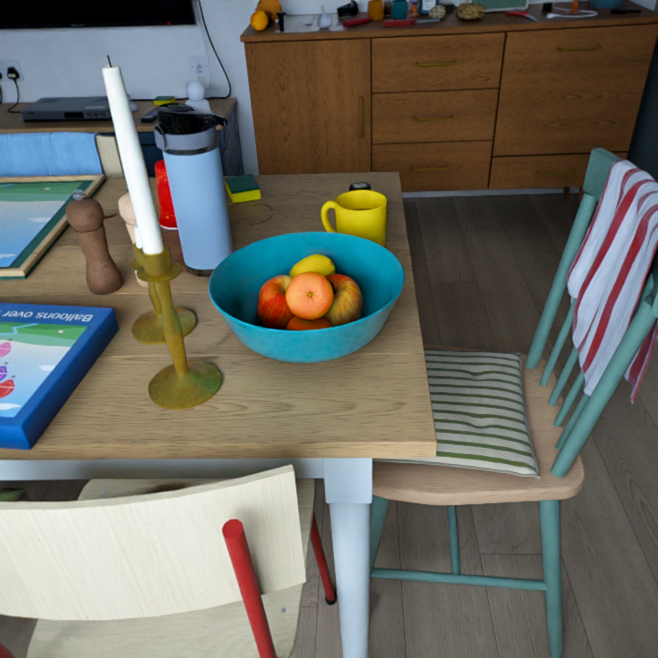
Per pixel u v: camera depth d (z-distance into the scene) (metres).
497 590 1.342
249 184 1.241
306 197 1.236
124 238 1.117
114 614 0.634
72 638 0.828
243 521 0.582
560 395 1.174
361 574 0.898
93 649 0.815
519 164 2.522
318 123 2.456
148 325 0.865
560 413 1.091
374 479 1.024
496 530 1.465
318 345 0.714
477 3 2.355
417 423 0.700
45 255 1.074
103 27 2.692
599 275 1.004
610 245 0.975
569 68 2.312
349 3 2.535
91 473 0.805
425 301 2.286
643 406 1.788
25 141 1.414
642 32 2.238
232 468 0.791
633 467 1.606
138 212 0.629
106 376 0.794
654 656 1.223
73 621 0.847
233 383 0.772
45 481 1.650
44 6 2.560
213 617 0.842
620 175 0.973
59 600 0.621
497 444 1.032
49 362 0.763
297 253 0.897
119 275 0.964
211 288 0.779
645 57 2.284
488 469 1.008
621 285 0.925
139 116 2.624
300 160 2.544
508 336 2.088
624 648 1.237
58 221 1.173
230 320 0.727
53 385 0.728
